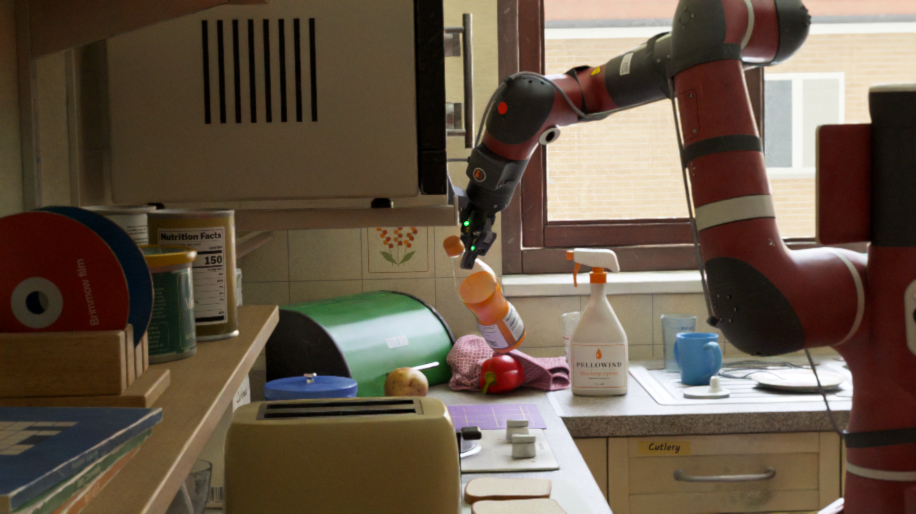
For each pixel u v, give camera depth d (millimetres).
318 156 1661
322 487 1698
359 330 2921
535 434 2527
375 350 2913
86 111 1682
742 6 2146
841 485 2753
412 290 3283
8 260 1020
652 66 2392
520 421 2488
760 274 2062
